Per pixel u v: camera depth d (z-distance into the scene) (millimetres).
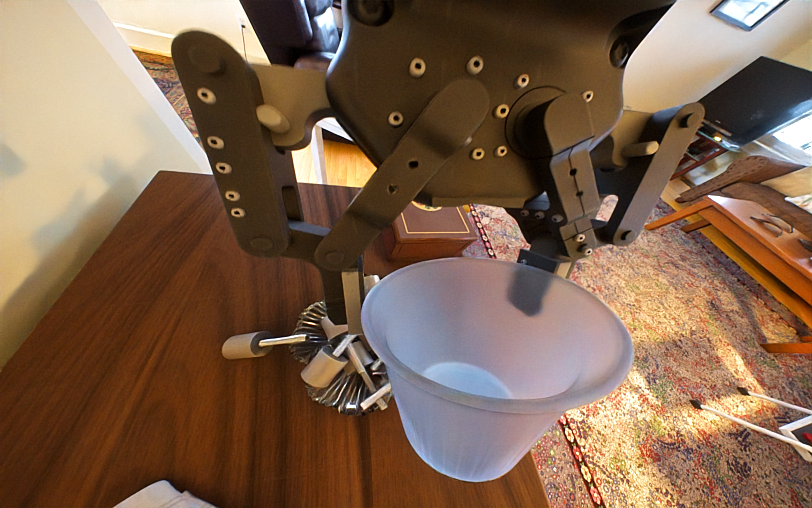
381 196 56
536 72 56
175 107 1519
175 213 274
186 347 200
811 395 1296
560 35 52
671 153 73
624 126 73
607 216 1984
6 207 195
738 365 1306
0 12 191
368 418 200
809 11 2068
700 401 1109
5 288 195
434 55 50
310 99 54
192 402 181
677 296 1549
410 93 52
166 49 1876
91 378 176
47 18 220
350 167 1575
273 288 248
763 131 2279
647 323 1337
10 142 197
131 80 306
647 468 881
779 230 1562
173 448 164
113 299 209
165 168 365
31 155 210
